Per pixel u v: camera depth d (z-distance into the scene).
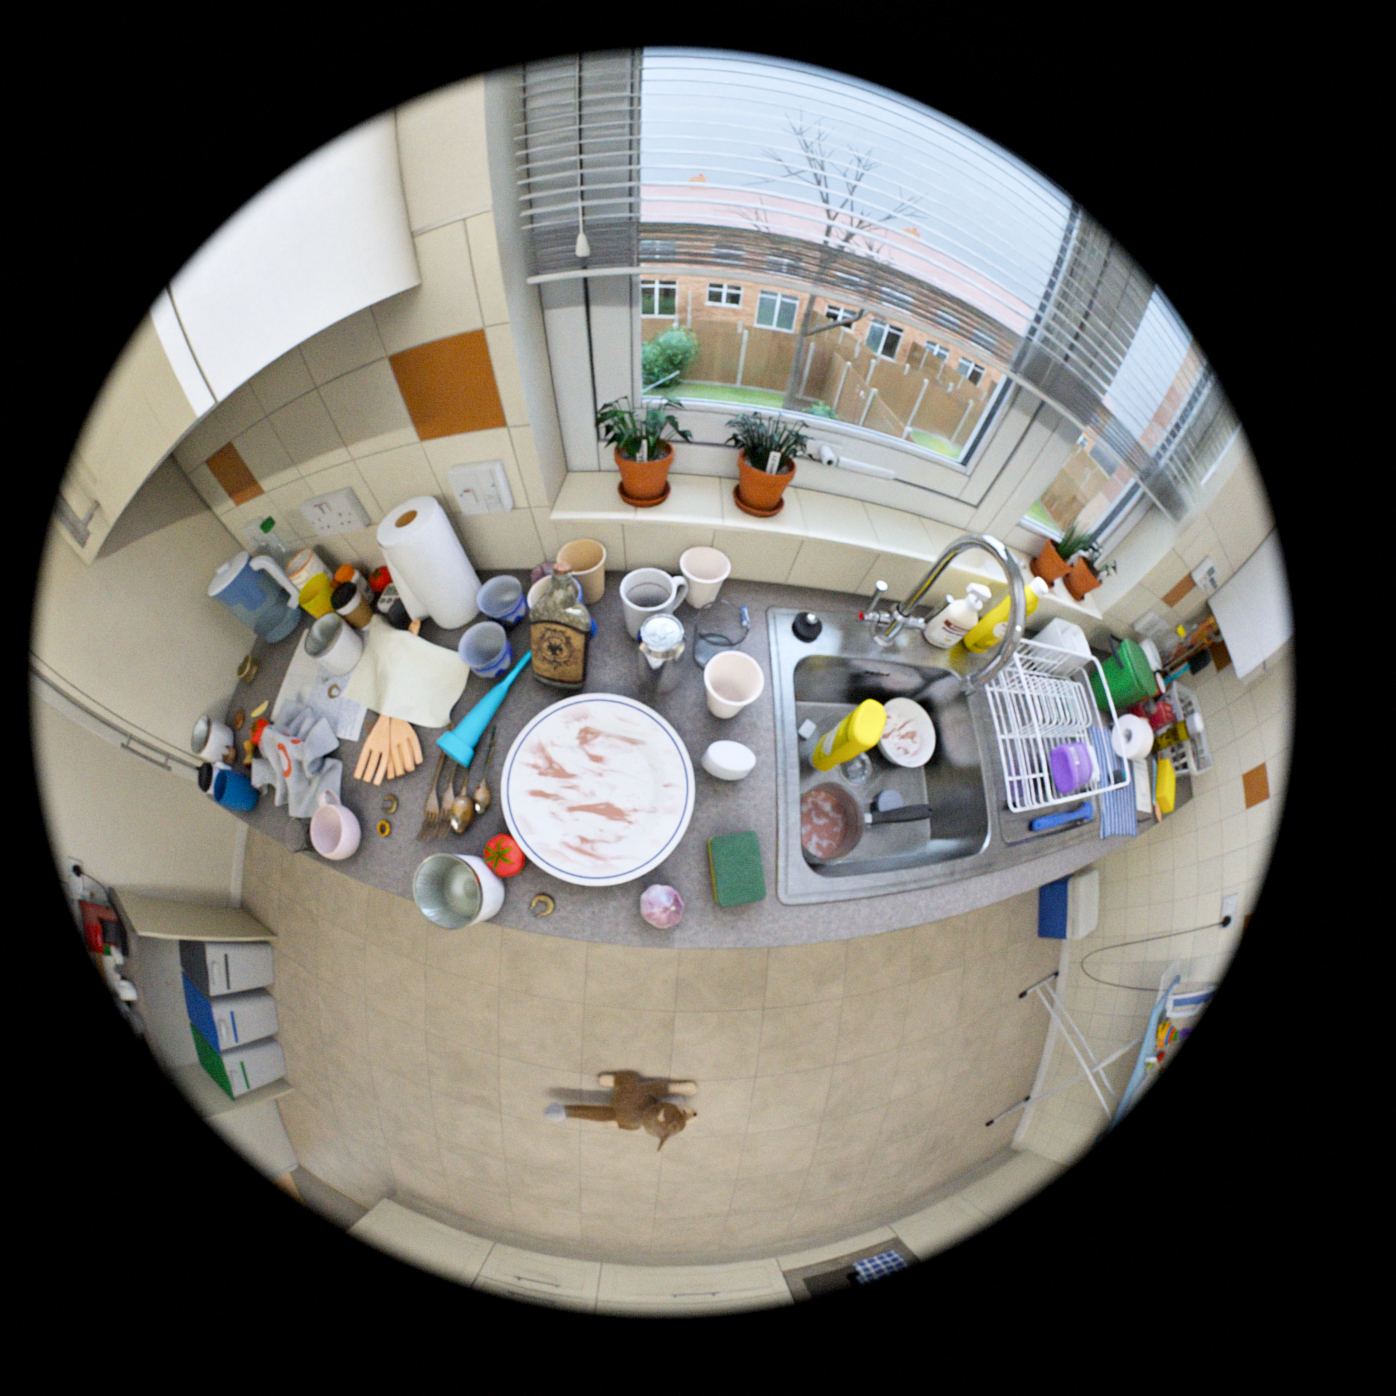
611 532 0.608
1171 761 0.458
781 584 0.690
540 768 0.511
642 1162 0.677
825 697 0.749
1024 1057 0.672
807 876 0.468
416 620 0.596
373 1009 0.901
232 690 0.561
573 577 0.585
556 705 0.537
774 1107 0.815
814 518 0.579
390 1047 0.826
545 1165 0.628
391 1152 0.474
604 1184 0.593
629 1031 0.997
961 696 0.614
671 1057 0.947
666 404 0.437
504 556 0.664
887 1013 0.980
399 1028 0.884
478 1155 0.603
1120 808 0.464
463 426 0.410
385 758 0.504
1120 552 0.457
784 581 0.688
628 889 0.462
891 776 0.701
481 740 0.546
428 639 0.623
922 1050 0.862
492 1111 0.756
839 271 0.215
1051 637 0.576
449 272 0.206
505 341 0.305
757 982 1.088
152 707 0.298
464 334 0.286
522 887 0.456
